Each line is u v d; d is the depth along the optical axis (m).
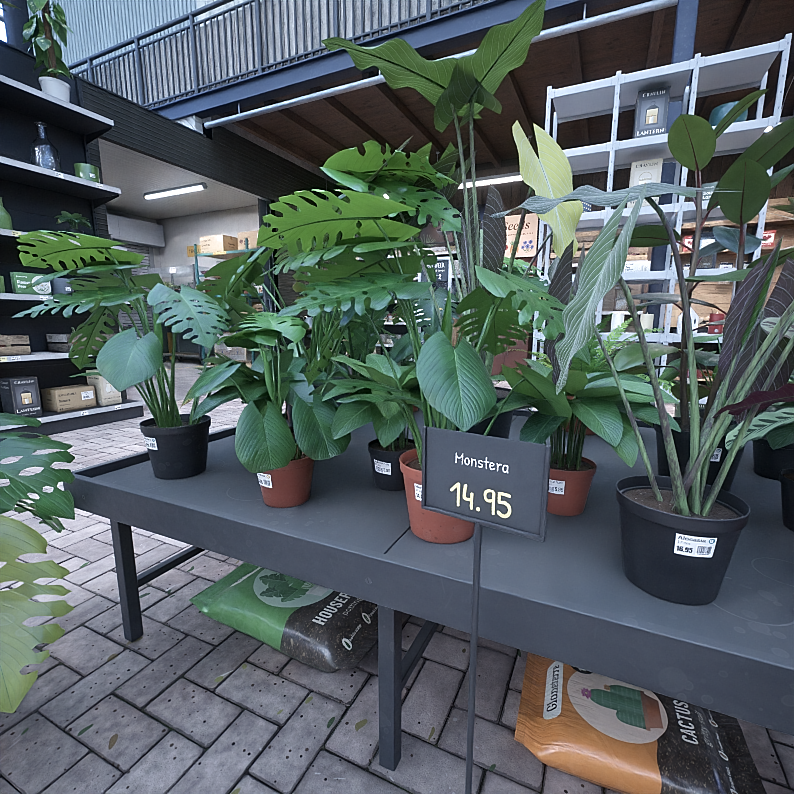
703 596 0.614
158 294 0.948
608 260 0.513
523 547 0.779
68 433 3.371
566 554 0.755
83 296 1.018
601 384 0.906
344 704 0.991
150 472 1.162
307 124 5.118
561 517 0.899
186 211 8.859
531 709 0.900
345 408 0.937
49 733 0.916
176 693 1.015
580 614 0.568
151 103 5.094
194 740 0.904
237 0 5.164
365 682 1.053
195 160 4.748
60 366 3.681
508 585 0.666
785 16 3.349
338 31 3.978
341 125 5.219
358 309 0.628
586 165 2.946
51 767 0.846
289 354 1.119
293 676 1.064
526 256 6.285
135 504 0.961
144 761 0.858
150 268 9.452
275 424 0.836
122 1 5.931
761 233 2.384
